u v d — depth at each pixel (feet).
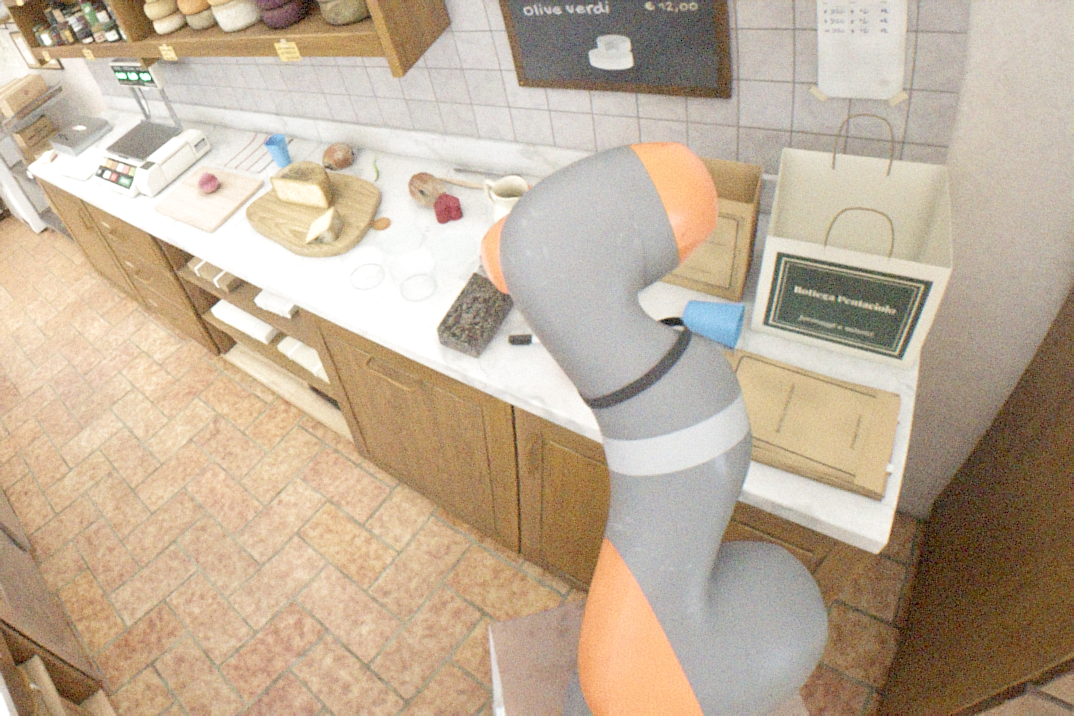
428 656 3.298
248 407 6.901
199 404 7.378
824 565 0.996
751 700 0.513
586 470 2.333
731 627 0.655
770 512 1.260
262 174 6.205
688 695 0.630
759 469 1.385
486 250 2.399
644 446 1.020
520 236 1.401
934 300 0.921
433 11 3.808
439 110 4.477
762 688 0.509
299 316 5.260
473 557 3.819
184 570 5.290
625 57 2.782
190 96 8.114
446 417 3.387
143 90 9.282
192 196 6.487
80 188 8.411
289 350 5.812
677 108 2.621
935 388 1.241
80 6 8.855
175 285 7.112
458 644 3.245
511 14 3.390
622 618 0.878
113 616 5.136
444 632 3.400
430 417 3.574
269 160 6.342
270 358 5.981
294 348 5.794
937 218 1.085
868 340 1.240
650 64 2.646
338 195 5.012
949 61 1.038
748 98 2.166
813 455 1.191
